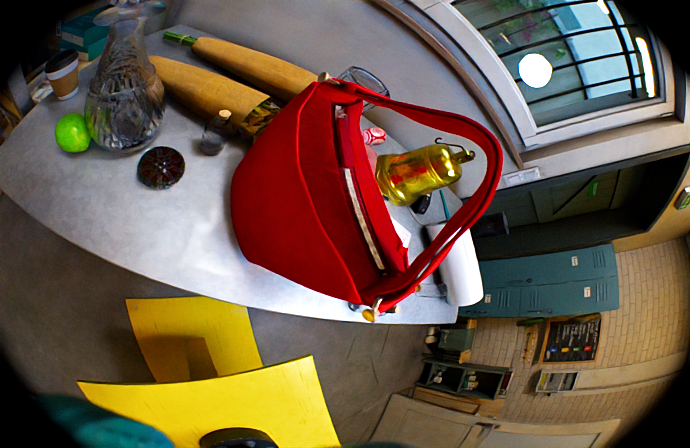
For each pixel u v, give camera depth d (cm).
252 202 21.9
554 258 118.6
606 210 87.0
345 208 18.6
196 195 25.7
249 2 20.1
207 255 25.2
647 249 65.3
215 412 20.0
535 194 102.8
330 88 18.3
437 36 30.4
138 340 54.6
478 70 36.9
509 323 156.1
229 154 29.9
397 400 131.4
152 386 15.8
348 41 33.5
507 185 71.9
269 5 22.1
